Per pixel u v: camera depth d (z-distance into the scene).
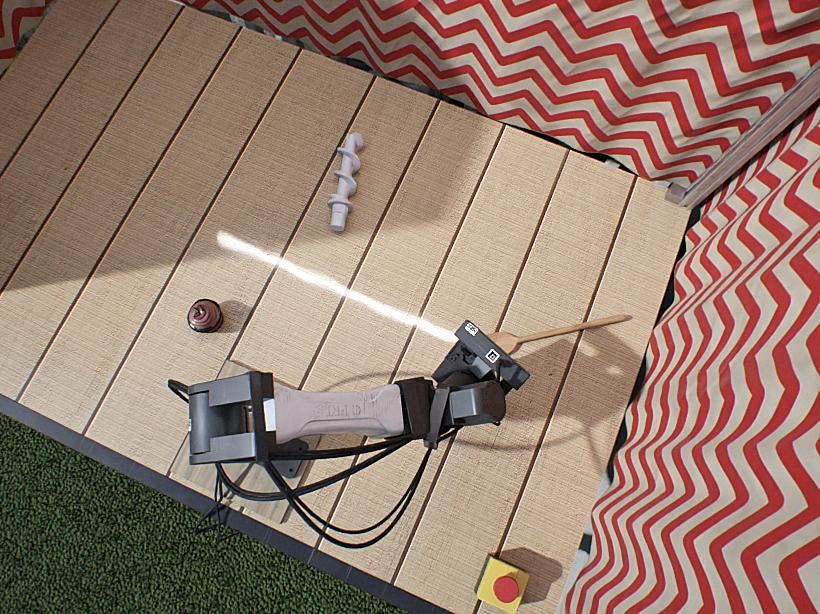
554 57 0.979
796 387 0.582
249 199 1.156
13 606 1.735
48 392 1.057
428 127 1.199
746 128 0.949
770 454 0.582
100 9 1.276
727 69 0.846
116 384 1.061
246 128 1.198
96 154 1.182
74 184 1.165
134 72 1.233
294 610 1.740
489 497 1.013
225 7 1.253
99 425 1.042
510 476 1.022
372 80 1.228
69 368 1.068
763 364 0.671
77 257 1.124
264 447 0.589
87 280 1.112
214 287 1.109
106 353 1.076
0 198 1.157
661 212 1.152
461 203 1.156
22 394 1.055
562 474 1.023
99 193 1.159
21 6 1.207
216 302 1.065
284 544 0.995
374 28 1.106
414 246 1.132
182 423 1.044
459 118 1.205
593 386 1.063
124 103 1.213
